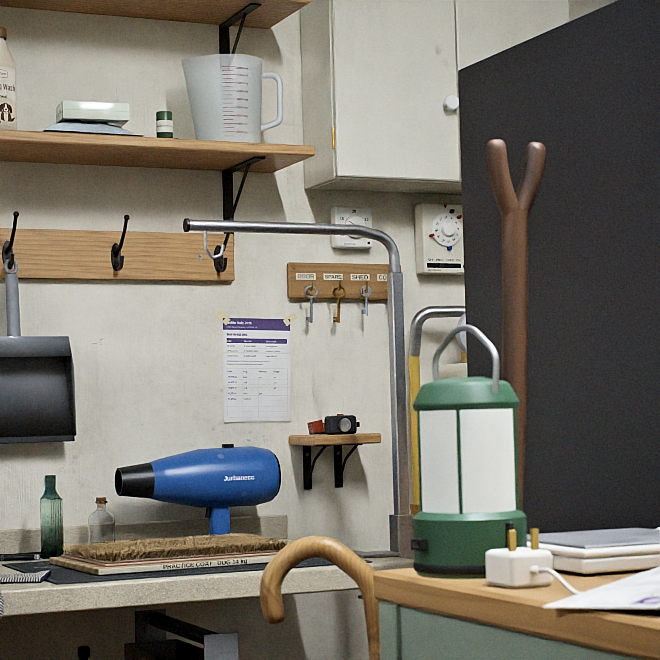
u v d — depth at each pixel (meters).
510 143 2.103
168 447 3.061
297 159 3.023
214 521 2.954
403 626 1.427
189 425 3.082
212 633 2.578
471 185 2.200
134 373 3.041
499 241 2.130
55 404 2.934
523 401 1.539
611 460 1.888
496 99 2.136
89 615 2.976
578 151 1.952
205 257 3.096
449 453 1.389
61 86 3.016
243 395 3.130
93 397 3.005
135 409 3.038
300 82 3.227
